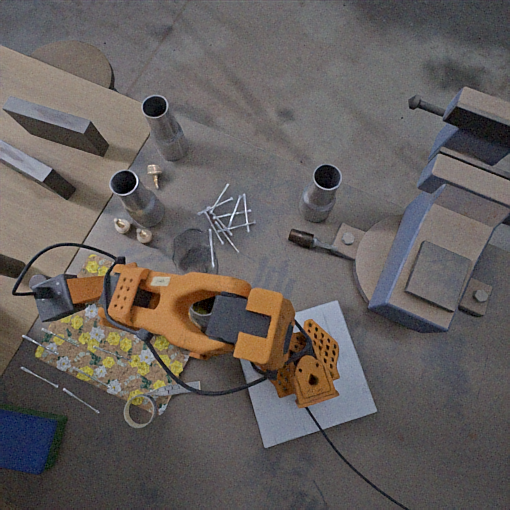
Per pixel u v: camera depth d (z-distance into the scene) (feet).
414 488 1.423
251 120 5.236
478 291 1.547
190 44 5.588
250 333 0.745
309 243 1.605
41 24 5.705
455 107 1.301
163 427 1.485
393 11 5.730
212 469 1.445
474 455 1.452
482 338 1.567
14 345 1.571
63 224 1.711
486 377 1.527
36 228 1.707
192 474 1.440
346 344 1.507
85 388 1.525
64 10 5.774
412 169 5.025
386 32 5.626
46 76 1.924
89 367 1.535
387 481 1.430
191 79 5.423
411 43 5.570
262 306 0.740
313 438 1.471
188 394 1.517
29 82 1.915
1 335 1.582
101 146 1.752
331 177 1.495
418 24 5.663
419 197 1.482
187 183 1.760
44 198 1.745
